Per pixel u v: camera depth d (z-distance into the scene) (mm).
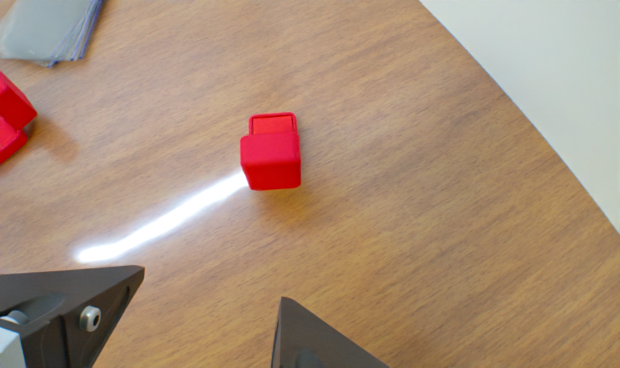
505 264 322
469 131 376
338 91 399
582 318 300
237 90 403
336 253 330
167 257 332
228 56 422
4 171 372
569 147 345
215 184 359
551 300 308
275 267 327
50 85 416
